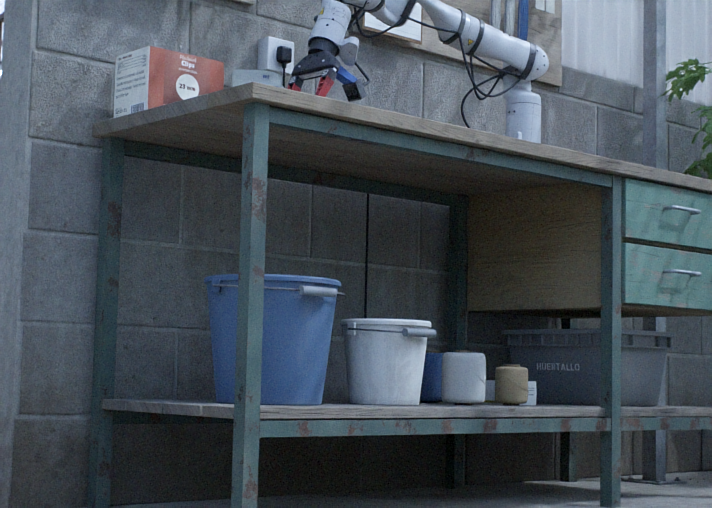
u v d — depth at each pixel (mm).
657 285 3205
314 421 2438
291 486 3159
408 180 3302
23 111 2750
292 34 3245
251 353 2343
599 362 3264
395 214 3455
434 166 3071
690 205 3324
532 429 2866
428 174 3196
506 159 2859
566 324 3822
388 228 3434
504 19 3711
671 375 4282
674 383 4291
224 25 3101
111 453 2733
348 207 3341
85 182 2817
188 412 2477
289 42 3177
